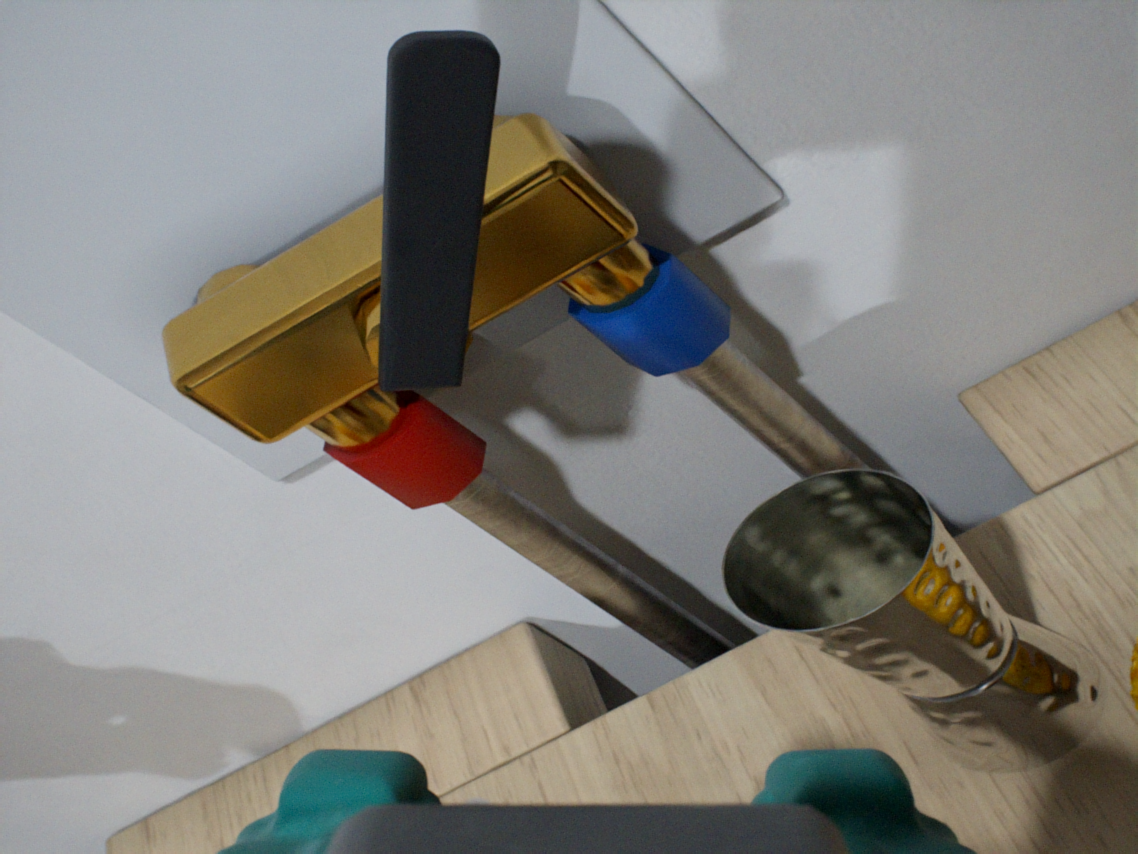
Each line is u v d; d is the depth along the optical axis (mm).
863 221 457
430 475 431
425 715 532
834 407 504
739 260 457
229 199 404
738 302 468
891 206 456
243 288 398
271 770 551
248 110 389
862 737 450
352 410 415
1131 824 399
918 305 483
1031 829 411
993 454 534
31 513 466
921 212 459
